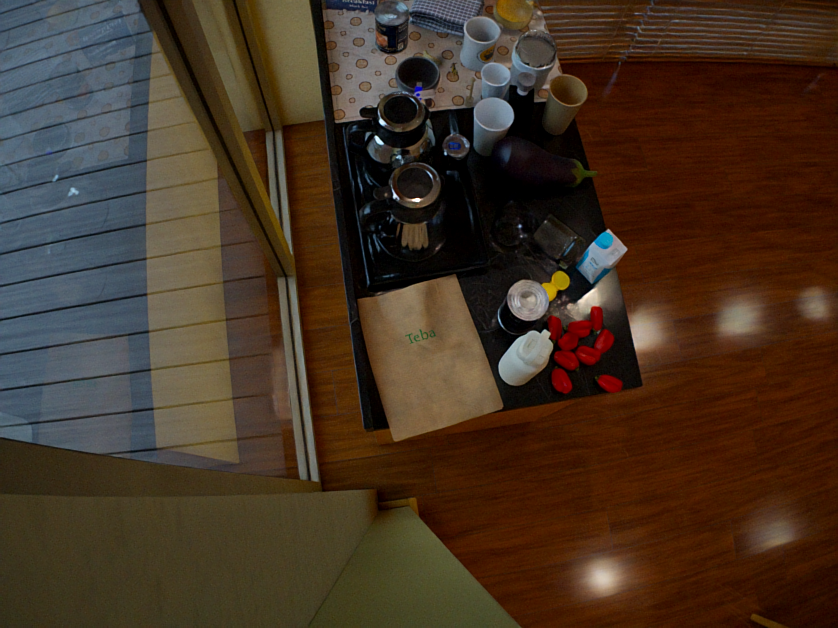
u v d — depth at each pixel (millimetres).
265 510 263
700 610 2043
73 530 96
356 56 1540
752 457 2187
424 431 1318
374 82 1521
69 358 2222
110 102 2503
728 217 2430
